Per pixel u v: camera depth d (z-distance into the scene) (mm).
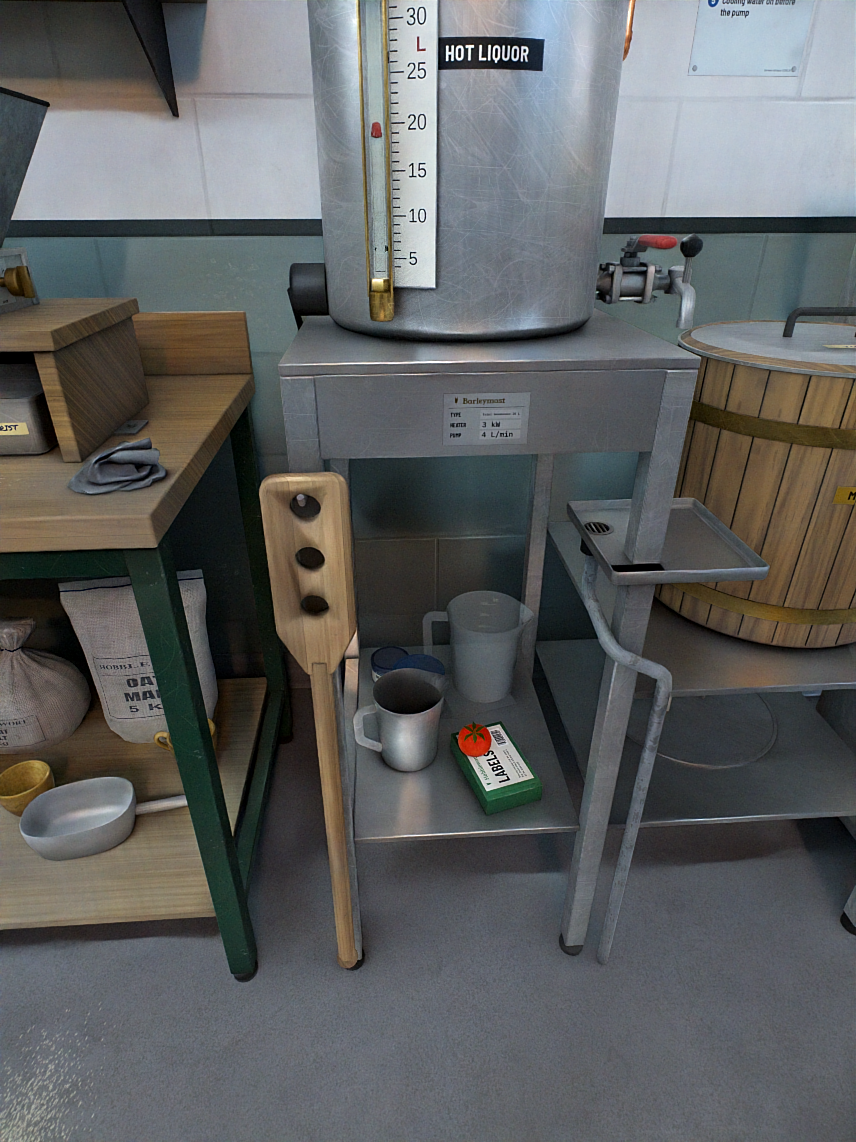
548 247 698
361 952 1127
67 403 766
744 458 870
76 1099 976
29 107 808
